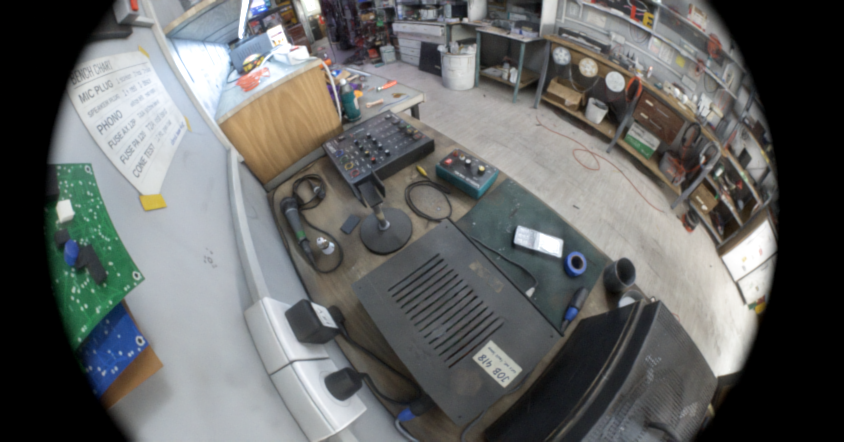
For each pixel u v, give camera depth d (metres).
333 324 0.250
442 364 0.281
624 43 1.065
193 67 0.371
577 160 1.593
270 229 0.508
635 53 1.032
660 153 1.318
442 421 0.279
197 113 0.346
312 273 0.479
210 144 0.371
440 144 0.669
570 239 0.441
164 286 0.103
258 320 0.193
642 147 1.309
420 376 0.274
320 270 0.470
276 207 0.611
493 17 1.961
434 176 0.597
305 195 0.620
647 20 0.618
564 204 1.380
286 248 0.540
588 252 0.414
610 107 1.701
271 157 0.639
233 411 0.084
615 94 1.548
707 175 0.739
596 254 0.407
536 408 0.209
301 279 0.473
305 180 0.657
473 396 0.245
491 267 0.358
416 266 0.377
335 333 0.245
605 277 0.366
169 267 0.121
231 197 0.359
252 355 0.161
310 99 0.604
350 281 0.460
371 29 2.779
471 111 2.108
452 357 0.285
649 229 1.124
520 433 0.177
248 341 0.172
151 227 0.115
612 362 0.155
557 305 0.367
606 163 1.545
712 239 0.817
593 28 1.231
